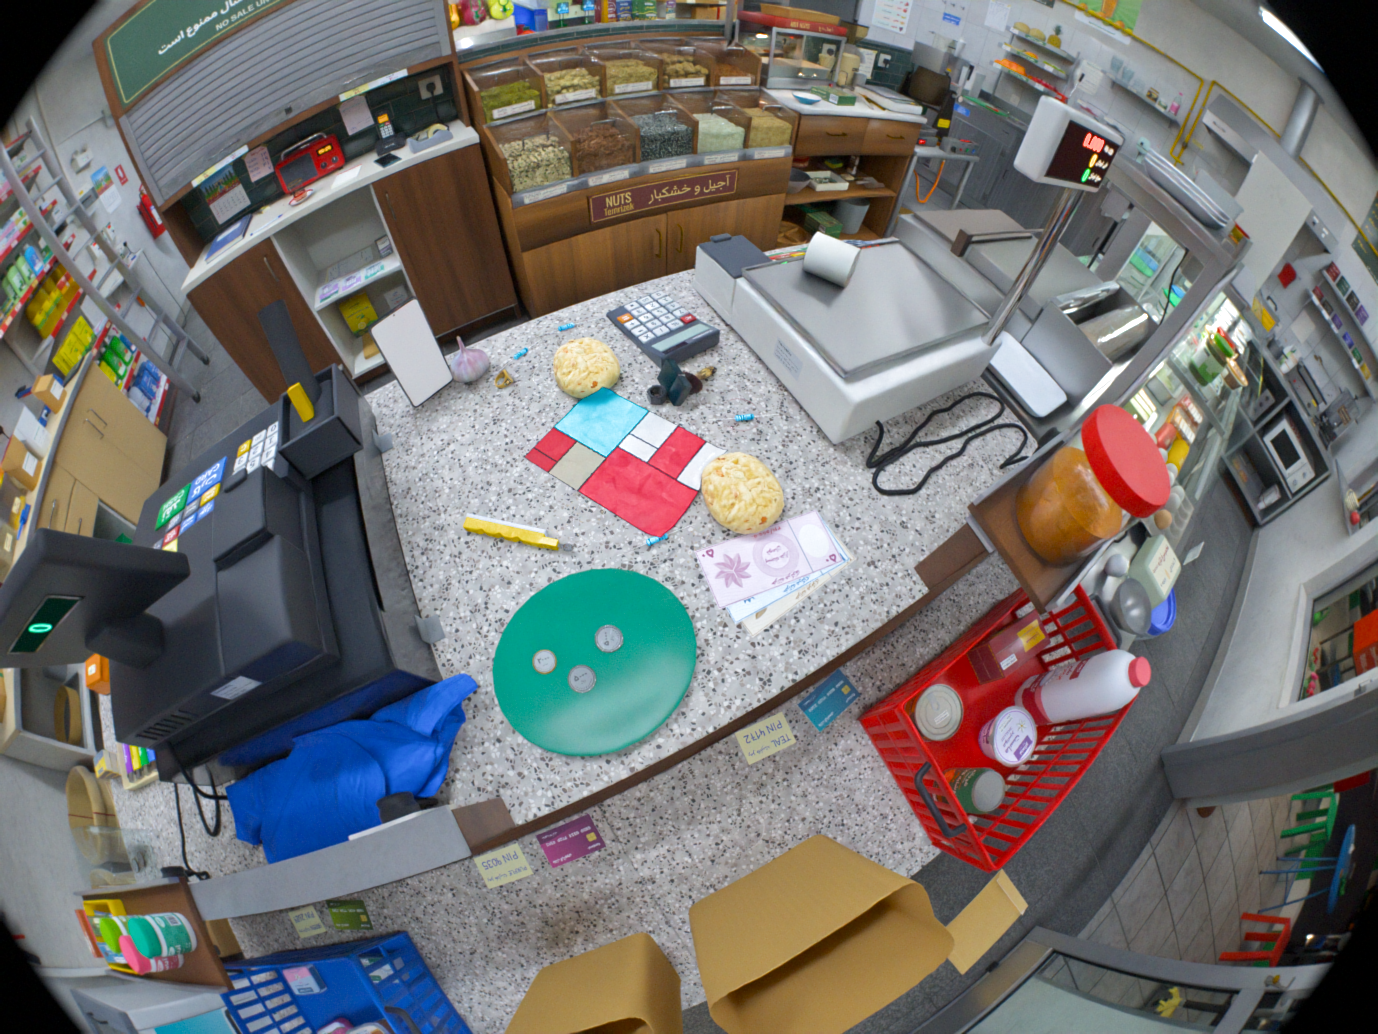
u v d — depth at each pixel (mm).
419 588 498
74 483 823
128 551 187
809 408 597
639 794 587
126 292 1423
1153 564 617
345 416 401
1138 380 445
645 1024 372
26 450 516
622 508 550
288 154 972
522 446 586
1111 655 464
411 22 752
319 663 336
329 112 961
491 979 440
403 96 1085
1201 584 1497
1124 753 1178
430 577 505
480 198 1377
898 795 586
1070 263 755
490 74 1139
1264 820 831
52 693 583
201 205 876
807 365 557
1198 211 245
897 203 2052
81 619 164
